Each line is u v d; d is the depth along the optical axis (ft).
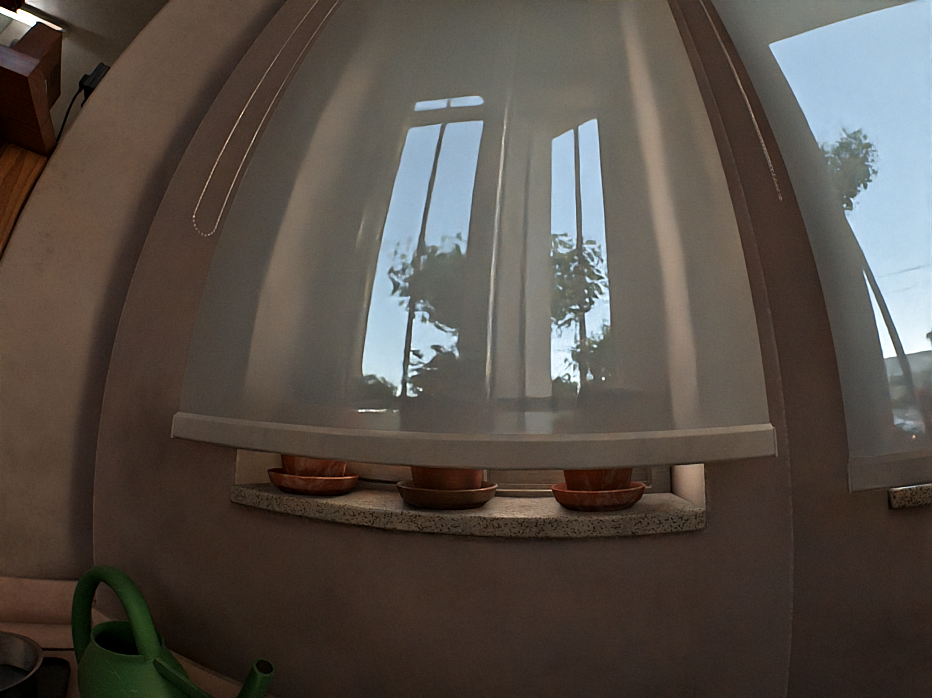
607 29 1.649
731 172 1.523
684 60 1.576
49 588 0.779
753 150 1.499
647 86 1.503
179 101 1.828
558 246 1.251
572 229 1.271
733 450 1.043
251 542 1.055
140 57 1.502
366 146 1.403
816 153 1.204
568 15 1.692
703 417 1.088
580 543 1.102
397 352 1.142
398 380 1.116
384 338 1.155
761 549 1.085
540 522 1.086
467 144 1.391
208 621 0.933
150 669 0.564
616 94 1.482
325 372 1.120
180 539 1.027
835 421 1.112
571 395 1.108
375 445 1.040
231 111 1.736
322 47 1.679
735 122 1.578
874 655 0.801
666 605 1.037
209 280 1.224
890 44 1.053
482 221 1.281
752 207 1.456
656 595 1.048
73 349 1.240
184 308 1.331
